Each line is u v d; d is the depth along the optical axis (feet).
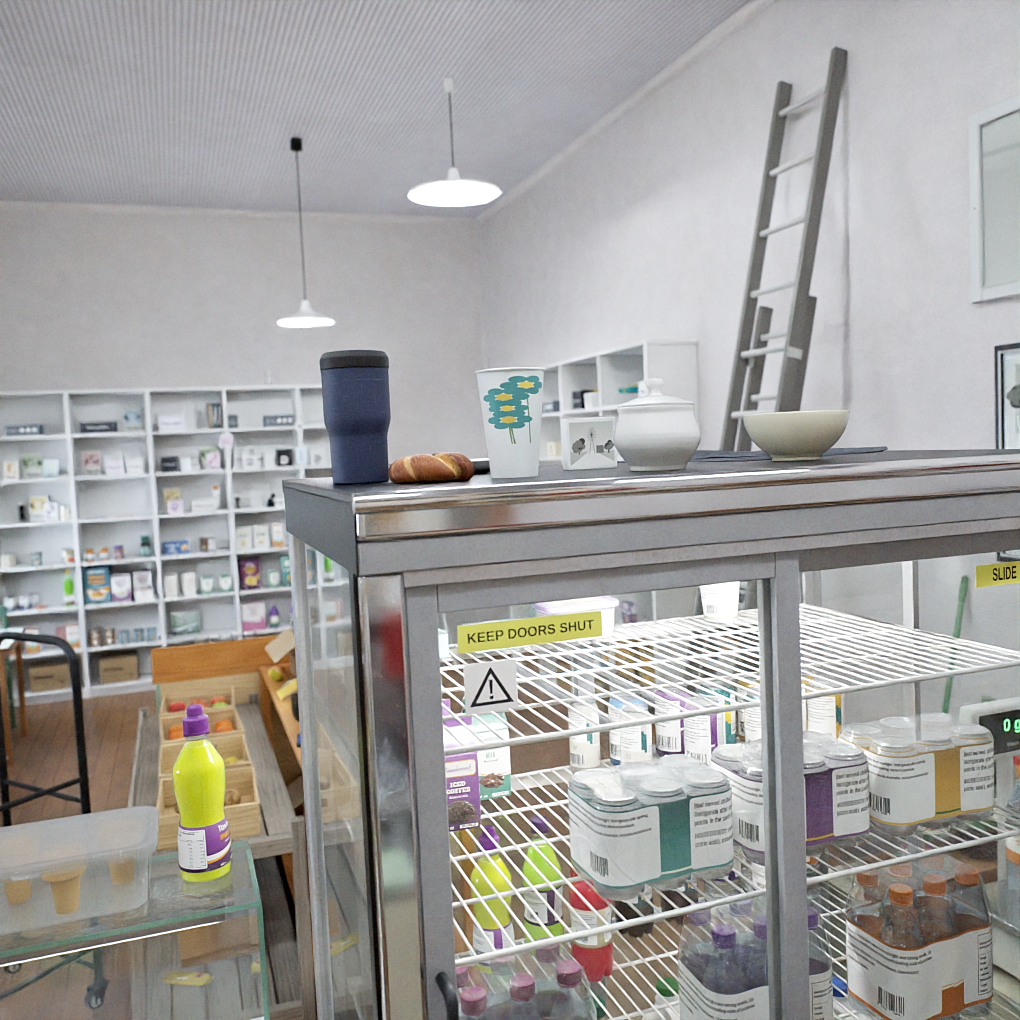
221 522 26.430
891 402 12.752
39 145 20.111
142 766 11.744
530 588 3.393
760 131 15.100
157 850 9.173
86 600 24.543
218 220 26.081
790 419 4.303
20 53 15.600
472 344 28.668
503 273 26.807
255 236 26.426
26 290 24.588
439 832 3.320
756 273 14.221
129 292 25.411
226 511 25.502
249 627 25.892
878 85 12.601
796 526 3.734
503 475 3.905
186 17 14.568
